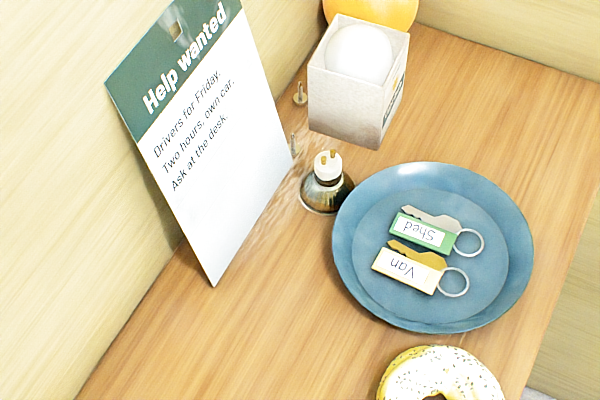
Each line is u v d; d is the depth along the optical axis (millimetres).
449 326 617
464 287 647
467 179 688
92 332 594
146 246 623
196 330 633
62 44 431
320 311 641
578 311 1092
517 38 775
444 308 637
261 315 640
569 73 779
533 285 650
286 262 665
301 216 690
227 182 631
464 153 724
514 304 641
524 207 691
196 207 601
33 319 511
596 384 1224
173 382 610
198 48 554
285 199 700
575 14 723
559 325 1142
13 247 461
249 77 621
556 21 739
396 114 749
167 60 528
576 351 1176
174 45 530
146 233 614
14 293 480
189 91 557
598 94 759
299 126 743
